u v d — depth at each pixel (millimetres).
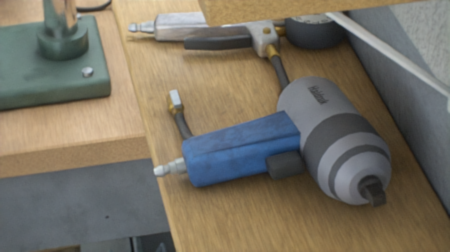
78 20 1820
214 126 1278
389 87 1282
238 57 1390
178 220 1151
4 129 1699
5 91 1725
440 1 1094
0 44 1833
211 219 1150
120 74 1807
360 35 1019
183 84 1348
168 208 1169
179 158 1191
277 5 902
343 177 1117
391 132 1256
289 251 1107
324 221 1141
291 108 1200
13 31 1865
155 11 1488
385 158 1126
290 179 1197
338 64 1370
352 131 1131
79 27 1802
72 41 1773
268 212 1155
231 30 1413
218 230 1136
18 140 1676
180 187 1193
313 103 1182
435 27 1116
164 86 1346
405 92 1230
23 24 1881
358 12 1362
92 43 1824
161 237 2454
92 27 1864
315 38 1383
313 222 1140
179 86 1344
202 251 1112
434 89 1142
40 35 1787
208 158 1170
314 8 909
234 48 1393
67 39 1774
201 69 1372
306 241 1118
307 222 1141
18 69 1771
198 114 1297
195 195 1181
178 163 1186
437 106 1140
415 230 1124
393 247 1106
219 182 1186
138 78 1362
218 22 900
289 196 1174
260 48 1376
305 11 909
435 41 1121
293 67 1368
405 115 1240
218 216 1153
